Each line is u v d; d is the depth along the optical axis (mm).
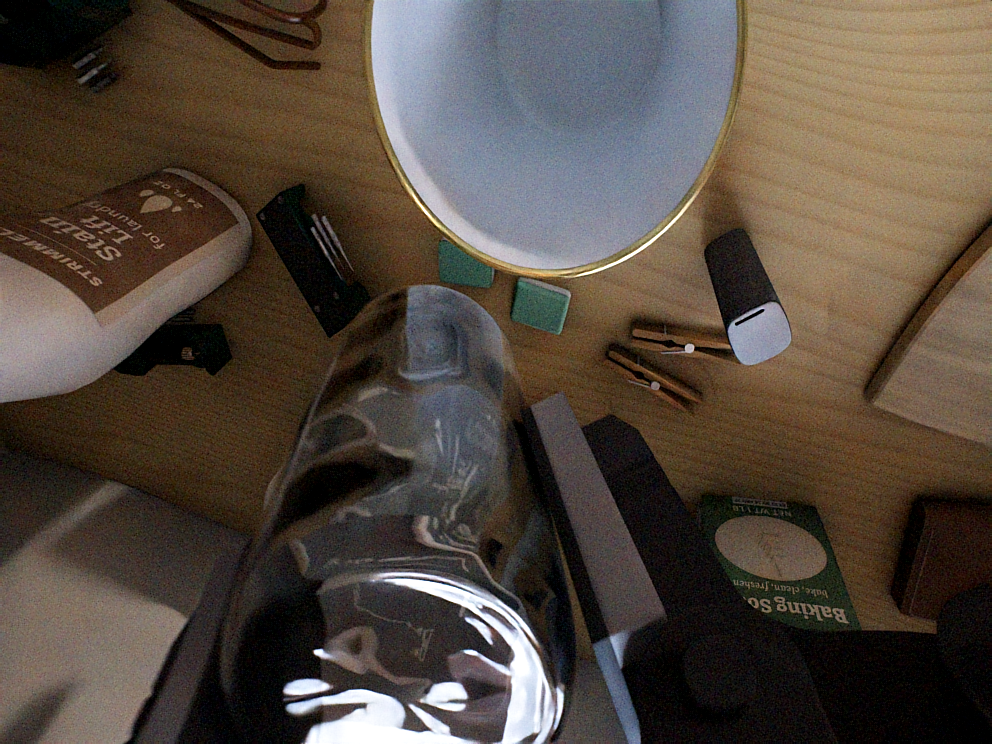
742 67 157
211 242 348
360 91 333
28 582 485
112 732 416
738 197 315
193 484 538
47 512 533
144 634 465
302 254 359
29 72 374
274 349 438
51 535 517
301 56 330
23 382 254
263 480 512
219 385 469
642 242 188
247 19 327
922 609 397
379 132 189
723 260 301
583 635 515
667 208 188
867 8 265
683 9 217
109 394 506
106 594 484
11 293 252
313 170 362
